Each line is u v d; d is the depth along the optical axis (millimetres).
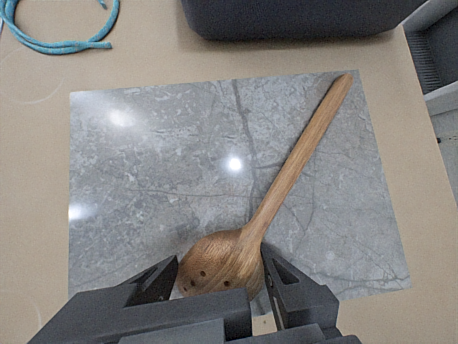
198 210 112
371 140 126
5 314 98
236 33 118
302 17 110
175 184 113
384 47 140
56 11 129
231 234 86
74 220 107
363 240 115
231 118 122
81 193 109
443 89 306
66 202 109
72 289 101
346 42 139
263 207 88
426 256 117
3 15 117
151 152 116
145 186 112
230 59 131
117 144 115
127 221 108
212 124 121
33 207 108
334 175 120
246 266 77
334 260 112
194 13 103
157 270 75
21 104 117
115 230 107
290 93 128
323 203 117
